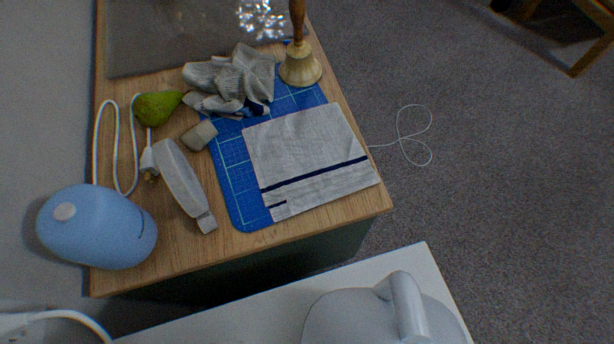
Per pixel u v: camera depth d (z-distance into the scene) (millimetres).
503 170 1047
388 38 1353
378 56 1305
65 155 471
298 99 538
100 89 564
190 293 616
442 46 1323
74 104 531
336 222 439
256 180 468
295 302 393
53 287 380
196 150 487
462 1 1455
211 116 526
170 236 435
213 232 436
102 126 525
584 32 1341
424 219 975
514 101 1179
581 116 1140
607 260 905
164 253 424
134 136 510
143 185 472
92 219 314
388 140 1112
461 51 1306
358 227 546
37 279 360
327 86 554
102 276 412
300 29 481
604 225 952
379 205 448
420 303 192
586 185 1014
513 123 1133
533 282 882
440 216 978
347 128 503
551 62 1266
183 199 367
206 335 378
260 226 435
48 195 414
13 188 362
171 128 520
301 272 794
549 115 1145
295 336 376
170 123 525
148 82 569
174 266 416
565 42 1316
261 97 524
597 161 1054
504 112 1157
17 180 371
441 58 1291
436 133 1121
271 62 561
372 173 467
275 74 567
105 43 620
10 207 351
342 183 459
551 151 1076
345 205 450
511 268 901
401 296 196
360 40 1352
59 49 532
